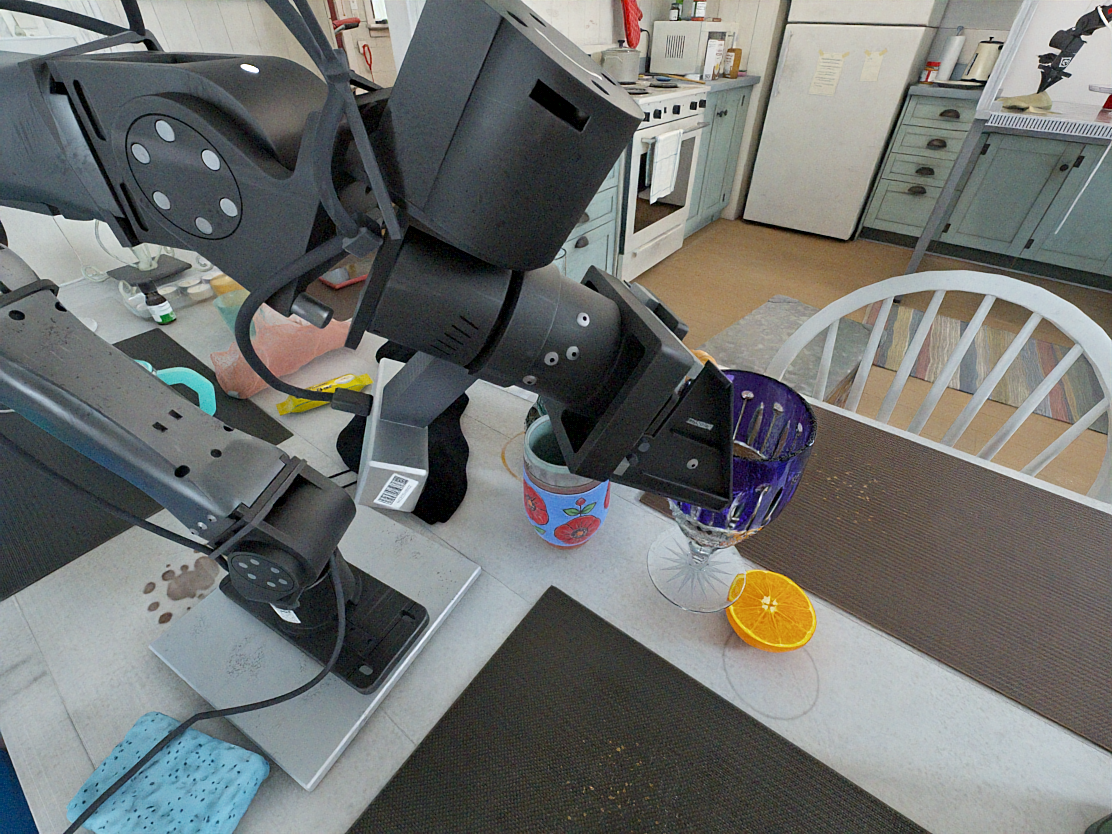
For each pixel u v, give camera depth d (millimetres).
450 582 434
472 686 374
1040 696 367
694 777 329
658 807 316
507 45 121
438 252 172
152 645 386
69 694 366
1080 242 2639
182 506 292
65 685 371
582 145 137
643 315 212
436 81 129
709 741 346
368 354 749
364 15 4341
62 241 1228
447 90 130
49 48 707
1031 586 442
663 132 2273
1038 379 2009
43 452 571
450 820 309
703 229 3450
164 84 138
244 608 406
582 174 145
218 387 676
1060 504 519
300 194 144
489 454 578
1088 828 300
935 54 2998
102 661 386
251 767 309
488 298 182
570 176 144
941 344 2224
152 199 153
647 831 306
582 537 441
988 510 512
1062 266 2776
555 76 122
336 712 350
